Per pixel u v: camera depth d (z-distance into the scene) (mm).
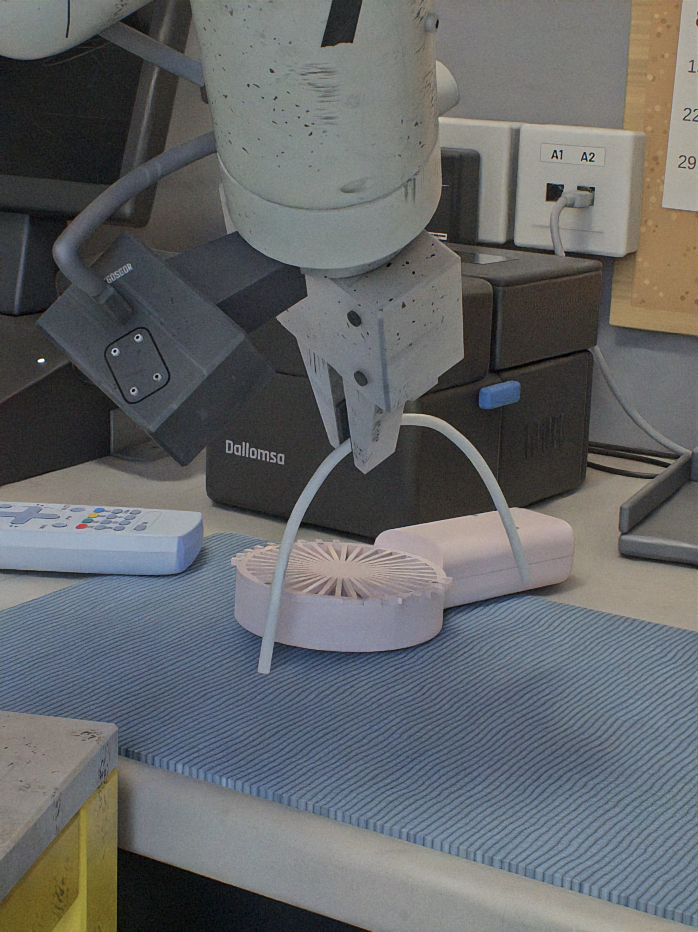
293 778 672
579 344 1081
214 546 960
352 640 794
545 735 721
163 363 603
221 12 540
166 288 614
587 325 1085
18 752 605
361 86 555
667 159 1186
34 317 1210
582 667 799
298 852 635
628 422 1250
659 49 1176
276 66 546
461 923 604
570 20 1219
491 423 1013
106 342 613
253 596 809
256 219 611
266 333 998
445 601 855
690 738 724
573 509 1074
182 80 1394
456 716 738
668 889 596
